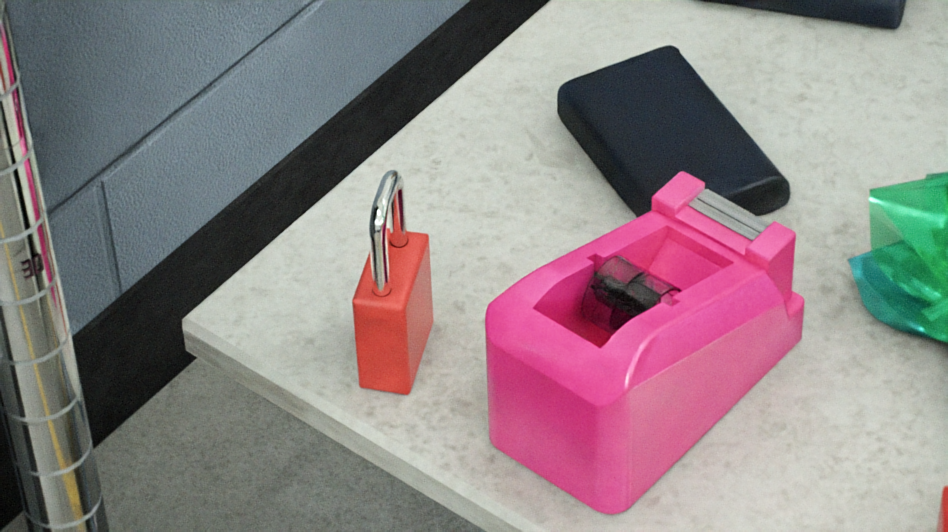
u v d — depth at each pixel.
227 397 1.799
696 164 1.022
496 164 1.049
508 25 1.965
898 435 0.949
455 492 0.942
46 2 1.539
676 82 1.054
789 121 1.061
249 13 1.705
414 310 0.954
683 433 0.935
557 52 1.093
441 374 0.975
